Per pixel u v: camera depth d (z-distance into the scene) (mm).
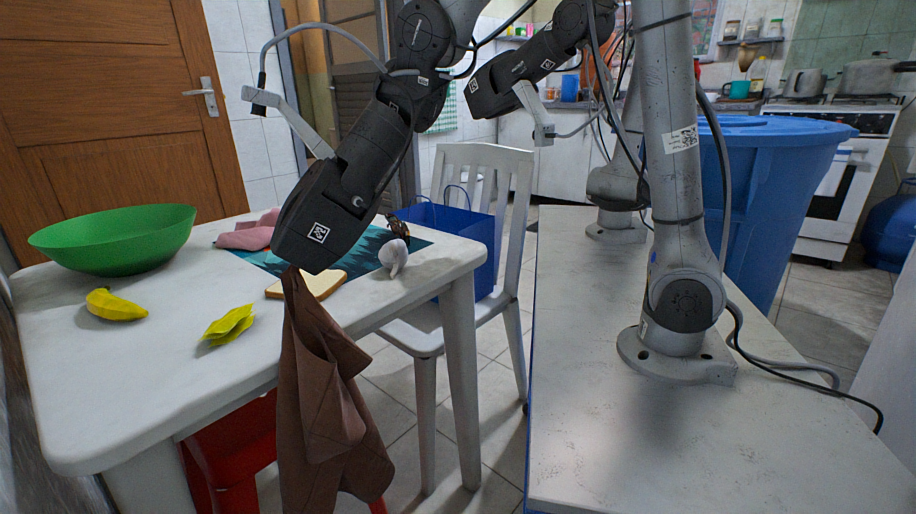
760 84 2523
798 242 2236
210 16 1762
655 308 402
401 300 648
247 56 1909
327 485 567
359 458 600
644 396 409
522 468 1139
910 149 2266
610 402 403
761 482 318
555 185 3264
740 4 2560
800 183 1222
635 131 744
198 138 1713
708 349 435
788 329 1707
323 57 5686
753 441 354
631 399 406
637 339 463
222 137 1776
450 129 3002
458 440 1021
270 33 1960
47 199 1415
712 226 1322
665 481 322
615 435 365
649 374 433
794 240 1374
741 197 1246
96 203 1513
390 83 459
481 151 1209
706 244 397
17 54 1284
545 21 3426
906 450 593
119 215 859
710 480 322
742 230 1284
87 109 1432
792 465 331
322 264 473
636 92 730
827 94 2247
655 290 396
